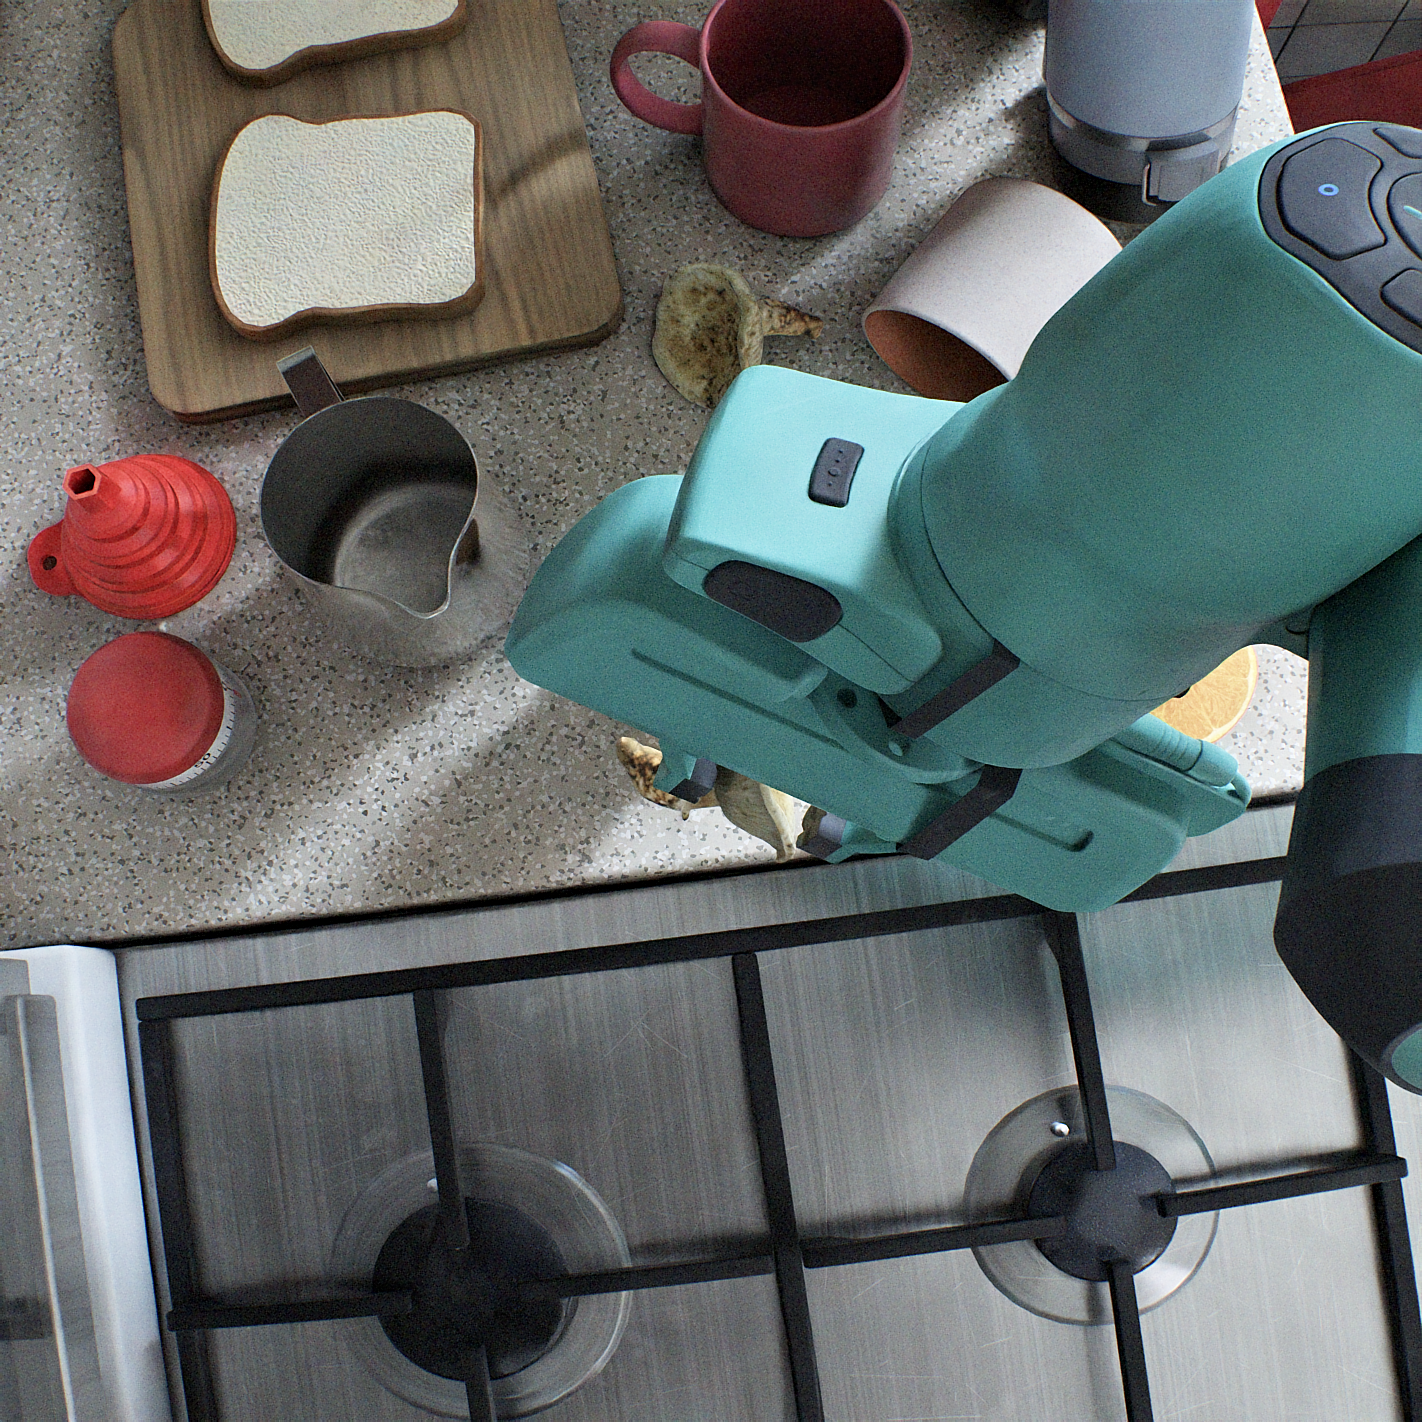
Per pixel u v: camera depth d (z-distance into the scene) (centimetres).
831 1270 67.4
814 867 70.5
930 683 41.4
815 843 56.7
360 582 71.6
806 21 69.9
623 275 74.0
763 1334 67.0
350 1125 68.9
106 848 69.9
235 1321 63.5
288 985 69.0
